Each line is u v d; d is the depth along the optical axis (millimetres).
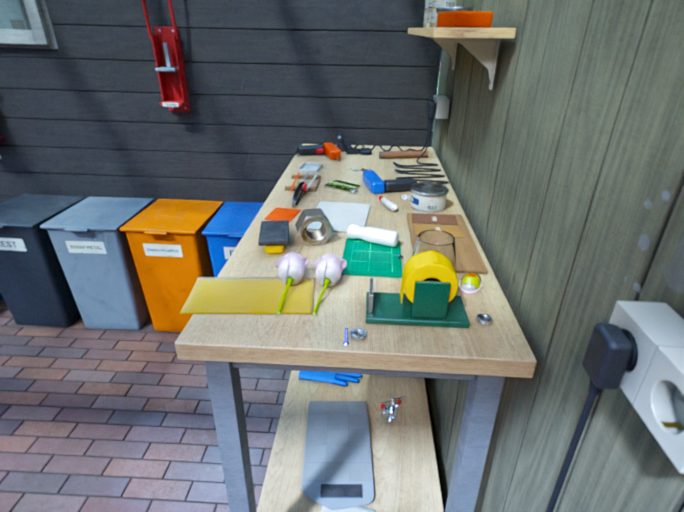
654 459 430
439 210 1230
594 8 585
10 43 1949
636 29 490
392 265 944
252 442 1609
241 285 865
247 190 2228
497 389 751
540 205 734
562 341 633
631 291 475
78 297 2103
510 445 836
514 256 852
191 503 1404
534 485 716
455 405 1334
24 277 2066
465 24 923
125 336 2148
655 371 355
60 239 1949
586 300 569
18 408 1746
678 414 353
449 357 688
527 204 794
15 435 1639
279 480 1301
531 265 763
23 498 1419
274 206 1258
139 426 1668
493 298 838
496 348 707
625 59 508
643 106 469
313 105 2015
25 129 2156
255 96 2014
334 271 844
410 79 1939
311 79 1964
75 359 2000
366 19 1843
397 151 1732
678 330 372
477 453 826
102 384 1861
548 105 720
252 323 758
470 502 893
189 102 2045
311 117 2041
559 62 686
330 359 705
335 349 699
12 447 1587
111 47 1958
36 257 2002
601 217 541
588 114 586
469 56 1329
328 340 719
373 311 774
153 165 2198
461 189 1366
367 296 817
